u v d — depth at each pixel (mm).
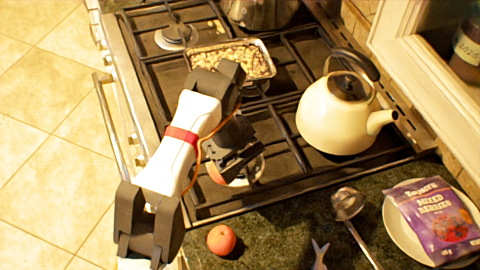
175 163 728
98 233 2047
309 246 1056
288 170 1187
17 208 2097
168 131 756
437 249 1007
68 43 2760
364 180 1172
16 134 2342
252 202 1125
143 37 1458
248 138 948
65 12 2927
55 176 2208
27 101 2475
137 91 1299
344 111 1102
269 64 1295
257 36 1425
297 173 1183
